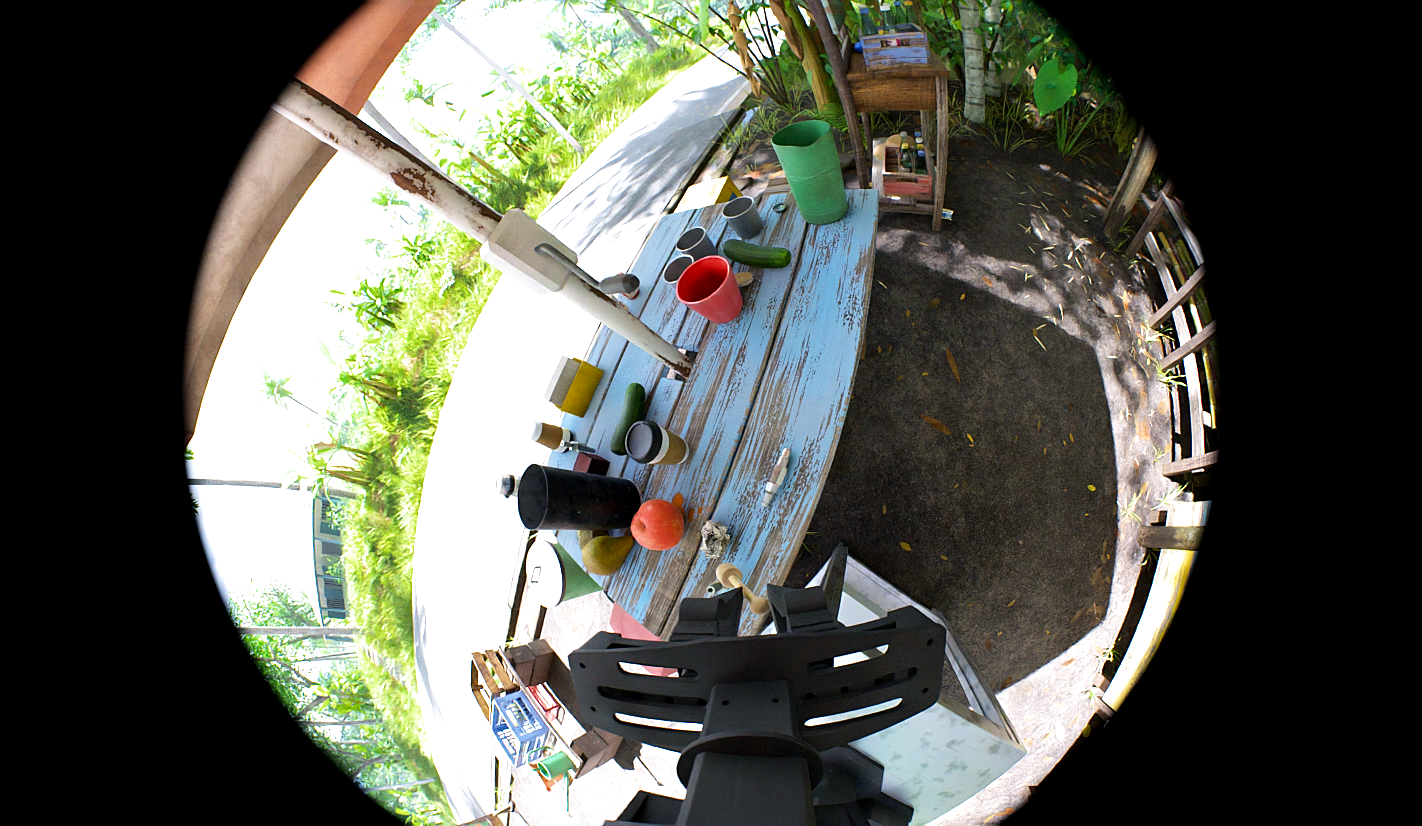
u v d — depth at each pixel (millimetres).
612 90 7723
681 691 70
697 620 110
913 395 899
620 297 752
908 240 1059
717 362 510
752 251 498
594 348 733
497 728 712
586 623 1290
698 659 74
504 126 6592
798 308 460
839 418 373
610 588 468
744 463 425
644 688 72
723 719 51
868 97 586
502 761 1094
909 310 987
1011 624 421
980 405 743
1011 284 738
